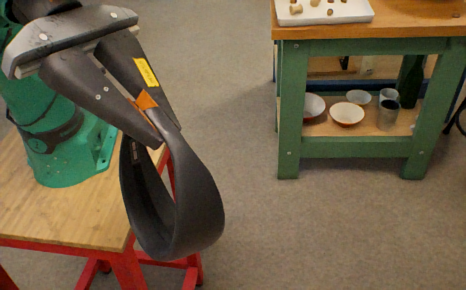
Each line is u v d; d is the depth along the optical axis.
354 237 1.678
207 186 0.345
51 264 1.656
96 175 0.922
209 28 2.948
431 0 1.468
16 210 0.862
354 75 2.045
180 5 3.226
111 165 0.941
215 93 2.404
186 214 0.343
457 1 1.454
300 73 1.533
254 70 2.551
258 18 3.018
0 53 0.667
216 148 2.081
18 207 0.867
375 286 1.527
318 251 1.641
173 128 0.348
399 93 1.945
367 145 1.754
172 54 2.726
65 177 0.889
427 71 2.040
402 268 1.572
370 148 1.765
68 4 0.351
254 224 1.746
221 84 2.464
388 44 1.439
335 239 1.676
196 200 0.343
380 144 1.747
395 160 1.966
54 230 0.821
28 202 0.876
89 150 0.887
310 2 1.459
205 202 0.347
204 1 3.255
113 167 0.937
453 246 1.628
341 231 1.701
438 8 1.425
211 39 2.838
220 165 1.997
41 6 0.341
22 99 0.757
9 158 0.973
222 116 2.255
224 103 2.334
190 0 3.280
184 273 1.600
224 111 2.284
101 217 0.839
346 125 1.770
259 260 1.625
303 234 1.700
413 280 1.536
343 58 2.123
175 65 2.632
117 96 0.342
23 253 1.698
